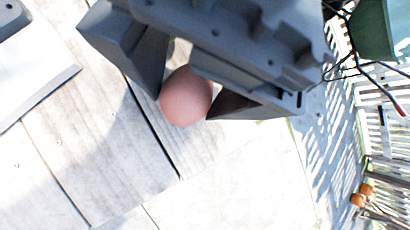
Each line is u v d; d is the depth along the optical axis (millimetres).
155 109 146
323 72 1259
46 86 111
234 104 73
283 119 1153
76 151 129
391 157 1243
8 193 113
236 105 71
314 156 1267
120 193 140
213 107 111
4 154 112
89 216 133
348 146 1412
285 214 1211
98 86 132
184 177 156
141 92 142
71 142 128
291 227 1243
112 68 135
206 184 1009
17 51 99
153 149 147
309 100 1222
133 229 898
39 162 121
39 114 120
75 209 132
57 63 108
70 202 130
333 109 1316
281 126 1150
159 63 86
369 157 1472
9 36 96
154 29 60
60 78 116
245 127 171
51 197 124
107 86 134
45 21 109
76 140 129
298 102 50
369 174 1470
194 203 994
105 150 136
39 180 121
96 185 134
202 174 999
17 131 115
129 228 892
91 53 129
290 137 1179
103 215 137
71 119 127
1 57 96
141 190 145
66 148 127
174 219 963
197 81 97
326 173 1328
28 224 118
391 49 683
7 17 88
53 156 124
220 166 1030
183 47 150
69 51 119
